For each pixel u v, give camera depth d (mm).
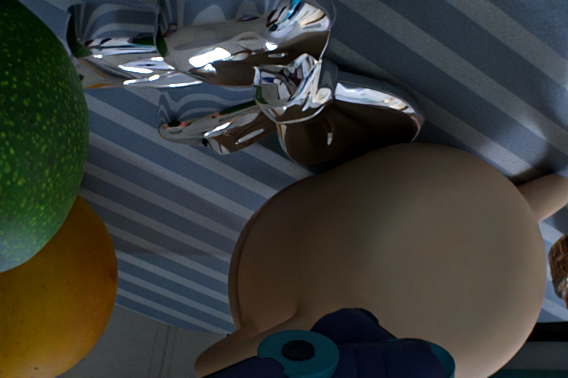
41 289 485
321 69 372
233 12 330
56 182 327
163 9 336
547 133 413
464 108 405
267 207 454
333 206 385
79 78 345
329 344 248
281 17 326
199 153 476
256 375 239
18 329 485
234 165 481
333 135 400
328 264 380
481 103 400
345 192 385
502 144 427
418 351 248
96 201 545
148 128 461
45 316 486
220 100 400
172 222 555
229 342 432
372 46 376
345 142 403
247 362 243
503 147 429
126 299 688
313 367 242
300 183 449
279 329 388
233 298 451
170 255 601
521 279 385
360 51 380
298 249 392
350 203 382
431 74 387
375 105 388
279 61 344
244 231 456
